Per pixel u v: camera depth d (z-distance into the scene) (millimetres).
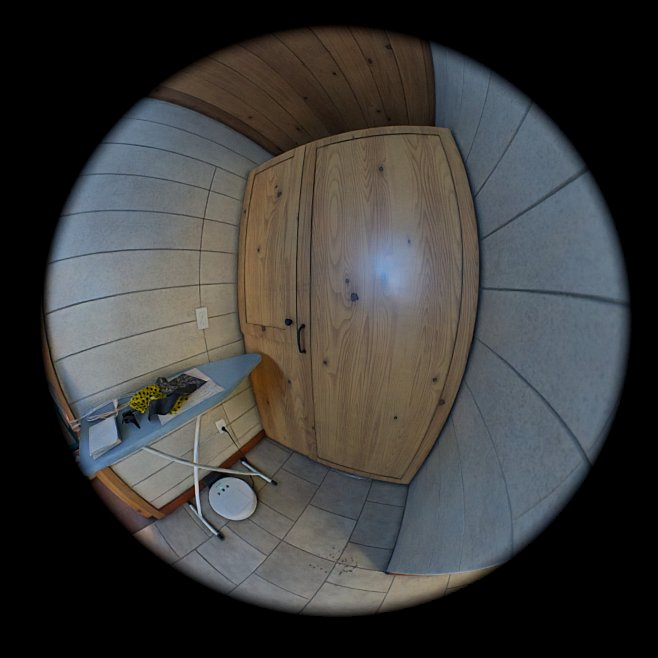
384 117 498
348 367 742
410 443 687
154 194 305
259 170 730
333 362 767
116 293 269
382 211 561
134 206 234
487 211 330
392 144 455
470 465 265
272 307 851
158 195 327
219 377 606
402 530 370
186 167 385
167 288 526
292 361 880
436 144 376
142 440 169
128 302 335
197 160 418
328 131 683
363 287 652
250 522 405
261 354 974
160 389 374
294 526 451
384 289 622
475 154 250
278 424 1078
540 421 102
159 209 367
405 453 708
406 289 590
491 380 333
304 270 730
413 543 204
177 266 555
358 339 700
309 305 752
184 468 464
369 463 816
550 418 80
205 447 662
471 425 367
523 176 105
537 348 165
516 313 253
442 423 599
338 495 712
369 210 578
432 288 550
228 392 532
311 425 908
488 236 366
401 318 617
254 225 814
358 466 857
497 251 326
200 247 658
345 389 771
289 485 763
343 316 707
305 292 747
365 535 399
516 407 189
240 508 450
